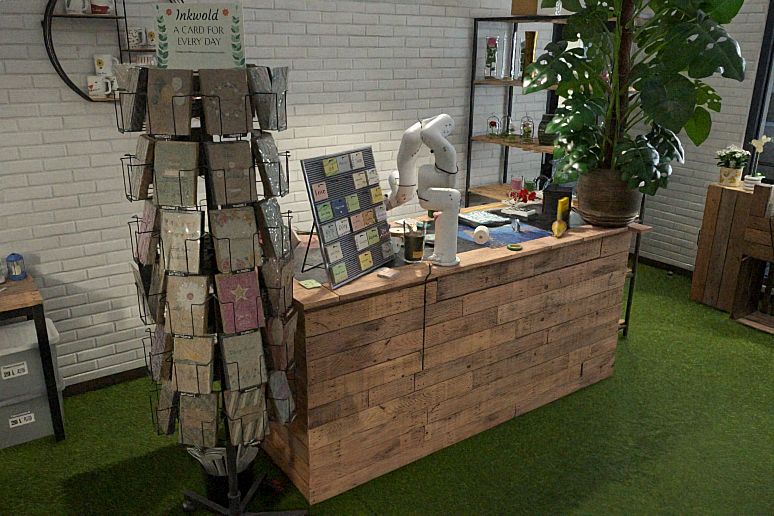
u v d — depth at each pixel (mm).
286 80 1908
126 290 3437
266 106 1881
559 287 3170
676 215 5267
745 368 3813
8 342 2884
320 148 3884
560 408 3368
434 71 4218
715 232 4550
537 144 4180
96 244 3284
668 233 5354
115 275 3383
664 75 3203
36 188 3058
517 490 2733
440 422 2930
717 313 4594
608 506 2657
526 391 3245
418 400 2803
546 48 3167
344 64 3824
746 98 4665
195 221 1842
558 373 3364
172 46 1899
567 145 3281
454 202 2629
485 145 4655
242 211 1896
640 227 3313
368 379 2604
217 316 2140
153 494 2673
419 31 4069
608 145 3263
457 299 2779
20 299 2795
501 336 3014
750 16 4546
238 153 1834
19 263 3102
